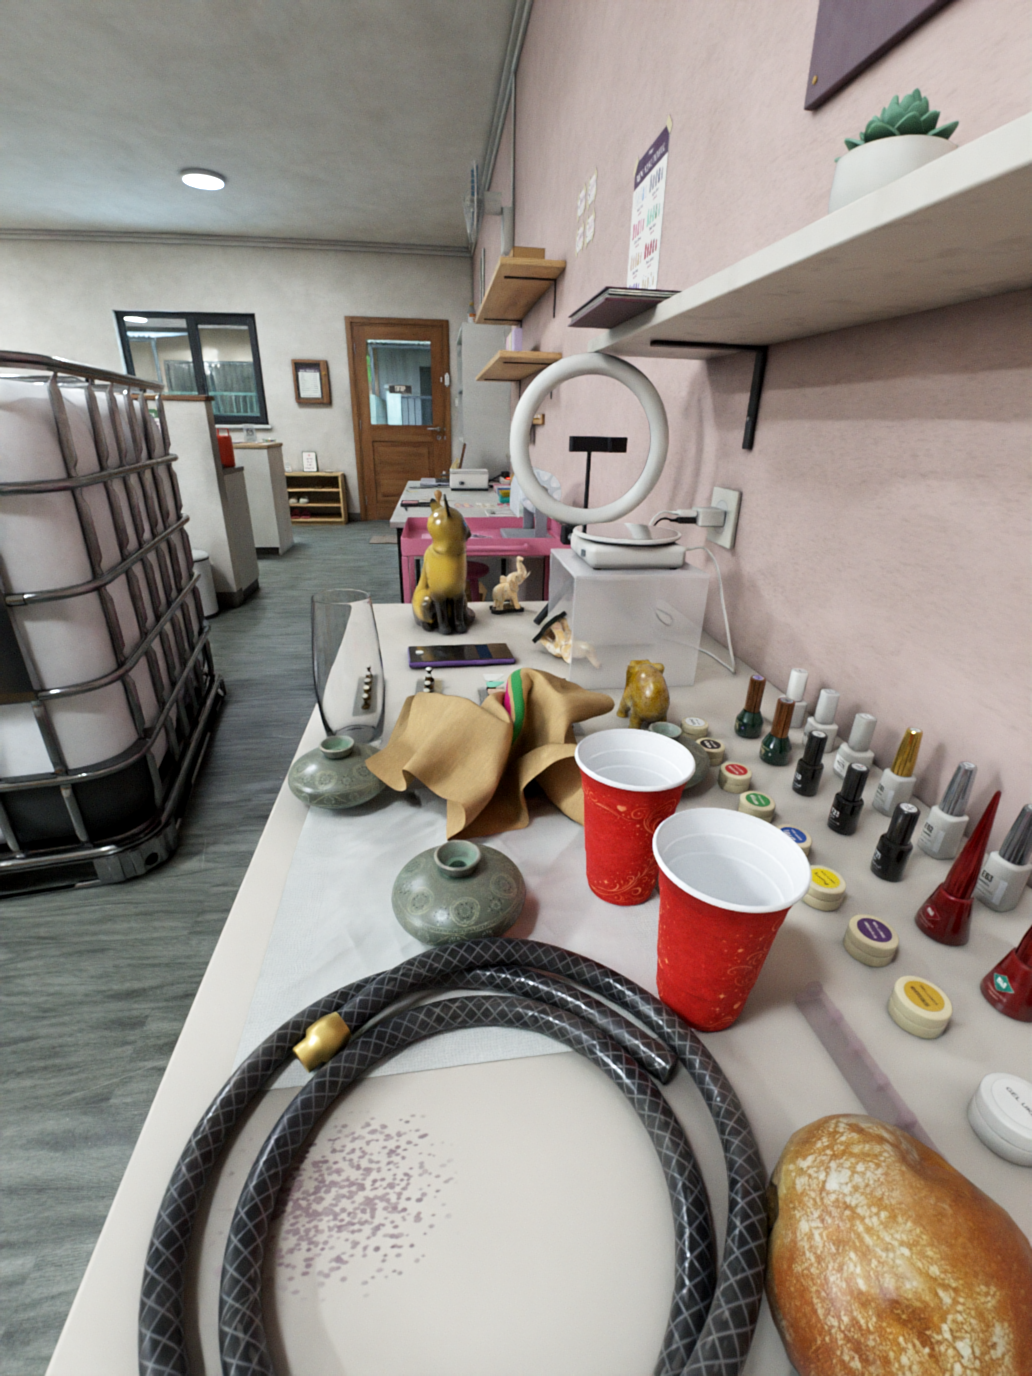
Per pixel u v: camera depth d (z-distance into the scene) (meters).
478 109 3.306
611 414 1.500
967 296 0.464
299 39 2.690
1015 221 0.298
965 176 0.263
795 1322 0.202
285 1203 0.255
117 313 5.901
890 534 0.584
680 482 1.090
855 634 0.641
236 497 3.713
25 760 1.312
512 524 2.066
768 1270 0.220
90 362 5.979
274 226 5.395
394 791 0.549
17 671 1.206
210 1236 0.243
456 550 0.896
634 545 0.733
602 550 0.723
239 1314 0.209
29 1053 1.071
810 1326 0.198
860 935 0.379
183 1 2.425
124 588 1.506
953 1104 0.299
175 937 1.331
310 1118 0.277
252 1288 0.218
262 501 4.936
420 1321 0.221
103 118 3.408
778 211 0.745
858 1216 0.207
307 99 3.218
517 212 2.943
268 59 2.846
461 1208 0.256
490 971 0.352
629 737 0.435
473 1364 0.211
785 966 0.378
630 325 0.732
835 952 0.389
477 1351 0.214
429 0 2.424
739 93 0.821
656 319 0.646
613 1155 0.276
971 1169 0.271
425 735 0.545
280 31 2.632
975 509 0.488
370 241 5.828
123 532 1.486
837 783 0.578
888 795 0.524
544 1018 0.325
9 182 4.331
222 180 4.268
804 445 0.716
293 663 2.859
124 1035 1.112
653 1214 0.255
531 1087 0.305
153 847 1.501
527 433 0.917
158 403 1.959
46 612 1.223
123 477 1.572
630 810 0.377
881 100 0.563
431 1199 0.258
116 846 1.441
